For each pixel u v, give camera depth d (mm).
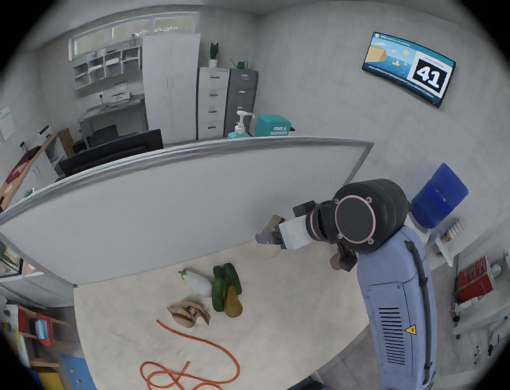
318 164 569
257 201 571
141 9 707
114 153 498
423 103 615
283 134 556
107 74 1182
